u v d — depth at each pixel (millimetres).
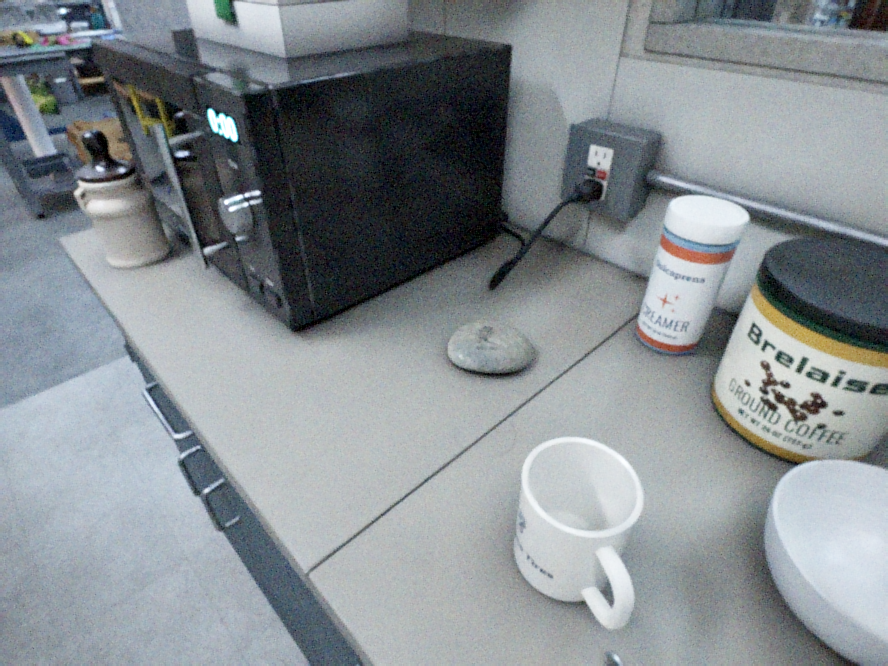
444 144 660
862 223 534
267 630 1209
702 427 517
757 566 401
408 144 619
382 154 599
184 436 662
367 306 694
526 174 833
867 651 304
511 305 694
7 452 1639
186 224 614
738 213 527
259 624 1220
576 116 724
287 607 883
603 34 648
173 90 577
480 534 425
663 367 591
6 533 1411
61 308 2300
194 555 1359
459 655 352
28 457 1623
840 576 386
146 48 673
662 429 515
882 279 432
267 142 498
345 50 630
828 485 404
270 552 722
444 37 715
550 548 342
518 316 673
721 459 485
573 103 719
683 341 592
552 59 714
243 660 1158
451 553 411
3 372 1953
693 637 360
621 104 669
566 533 323
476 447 498
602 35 649
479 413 534
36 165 3139
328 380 576
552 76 725
